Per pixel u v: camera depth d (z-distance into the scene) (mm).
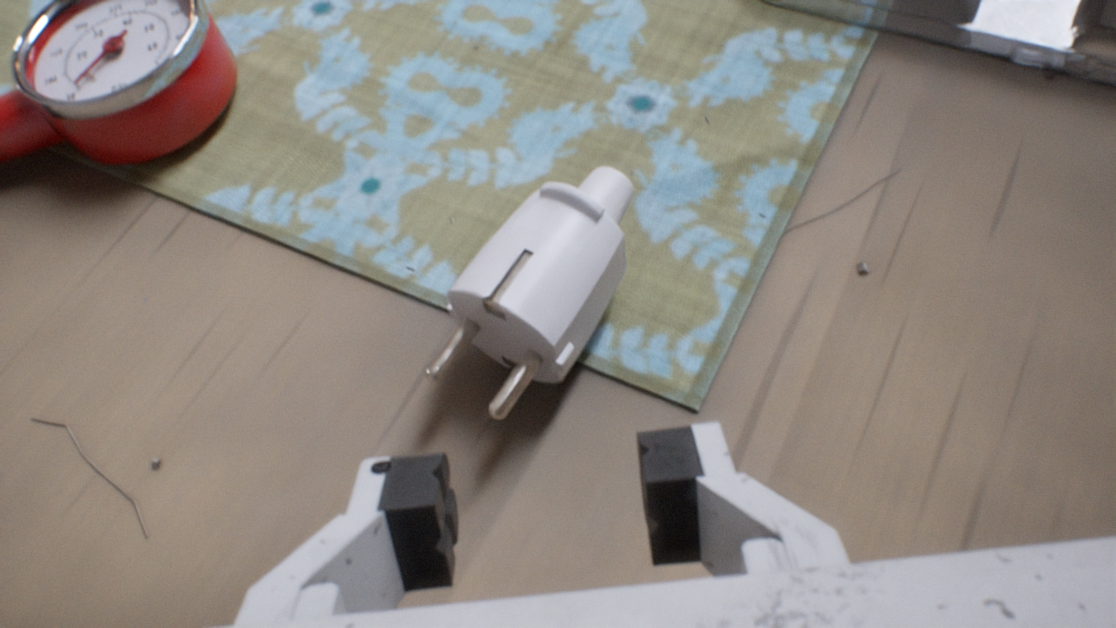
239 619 128
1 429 253
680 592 113
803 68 295
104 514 237
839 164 275
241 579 224
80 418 253
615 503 226
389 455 238
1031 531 213
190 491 238
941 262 253
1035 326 240
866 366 239
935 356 239
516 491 230
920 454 225
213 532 231
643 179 277
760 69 296
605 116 291
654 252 262
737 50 301
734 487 142
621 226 268
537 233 224
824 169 274
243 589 223
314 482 236
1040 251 252
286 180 290
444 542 155
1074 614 102
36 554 233
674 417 236
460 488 232
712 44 304
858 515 219
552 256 220
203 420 249
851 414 232
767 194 269
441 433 240
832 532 129
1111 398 228
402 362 253
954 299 247
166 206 291
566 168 282
